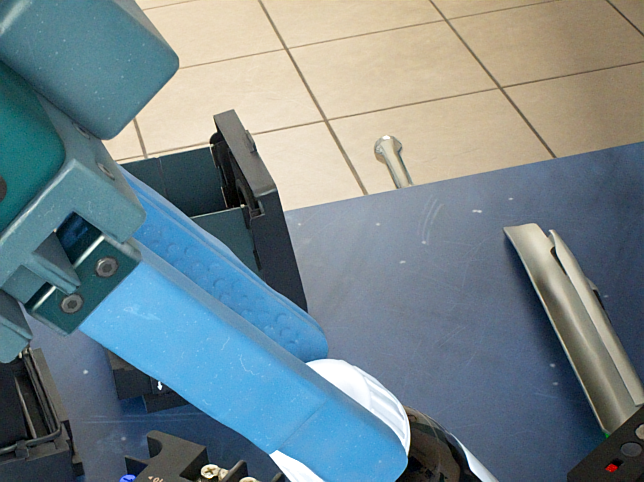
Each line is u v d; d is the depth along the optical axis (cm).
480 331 71.5
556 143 238.6
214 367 31.3
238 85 271.3
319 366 37.5
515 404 66.6
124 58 28.7
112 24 28.2
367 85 264.4
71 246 29.1
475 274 75.5
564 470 62.5
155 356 30.7
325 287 76.4
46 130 26.4
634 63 258.1
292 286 69.3
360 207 82.4
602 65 258.7
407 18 285.3
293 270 68.9
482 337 71.1
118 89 29.0
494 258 76.4
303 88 266.8
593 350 66.6
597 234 76.9
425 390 68.4
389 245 78.8
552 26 274.2
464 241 78.1
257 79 272.3
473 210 80.5
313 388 32.6
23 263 27.4
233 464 66.1
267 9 297.6
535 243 75.3
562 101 249.9
